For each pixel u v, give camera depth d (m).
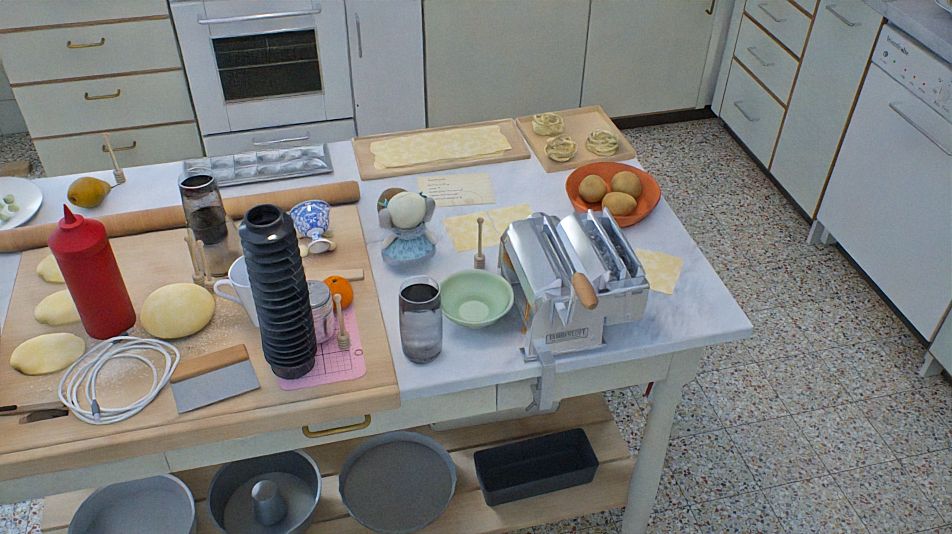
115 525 1.756
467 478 1.855
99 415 1.186
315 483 1.789
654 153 3.281
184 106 2.812
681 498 2.098
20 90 2.644
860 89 2.464
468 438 1.938
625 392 2.358
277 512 1.753
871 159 2.458
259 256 1.093
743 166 3.219
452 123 3.112
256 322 1.324
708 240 2.875
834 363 2.449
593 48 3.049
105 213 1.591
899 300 2.432
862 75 2.436
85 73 2.658
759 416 2.298
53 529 1.760
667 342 1.351
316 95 2.880
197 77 2.736
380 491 1.824
